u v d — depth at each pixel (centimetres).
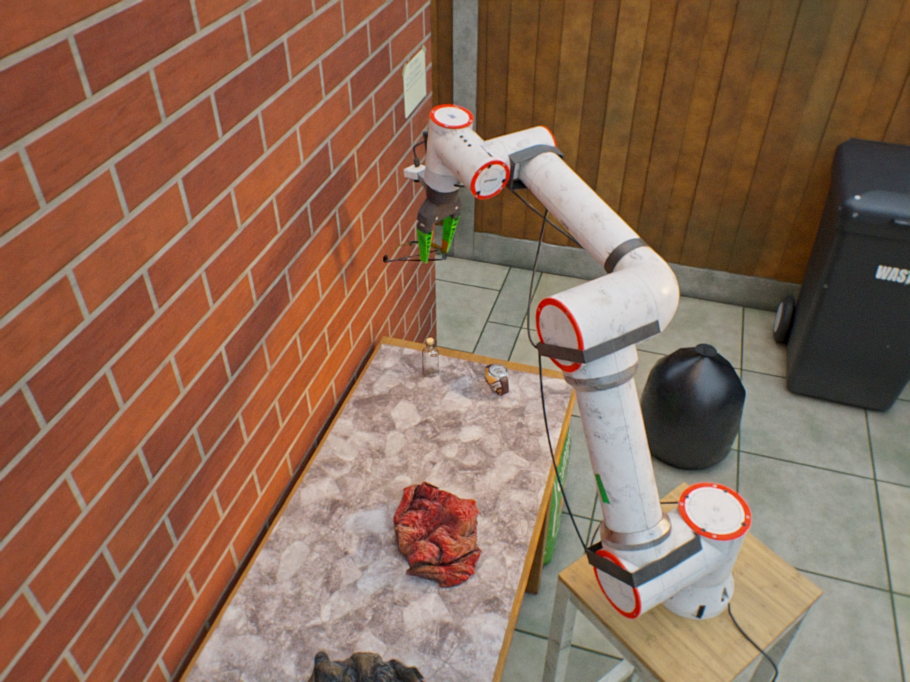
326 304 160.1
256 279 129.5
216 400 124.4
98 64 85.7
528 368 183.2
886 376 275.0
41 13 77.0
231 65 110.6
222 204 115.2
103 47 86.0
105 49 86.3
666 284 116.1
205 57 104.3
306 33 130.0
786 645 149.1
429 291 234.5
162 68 96.2
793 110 282.6
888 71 266.1
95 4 83.7
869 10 256.0
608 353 111.1
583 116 308.2
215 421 125.4
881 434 280.6
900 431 281.8
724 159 301.4
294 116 131.5
